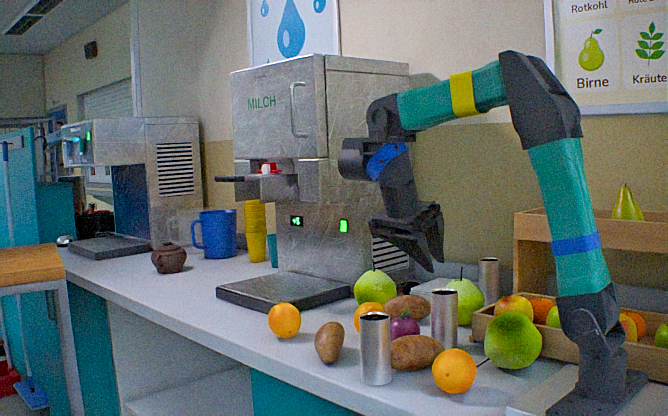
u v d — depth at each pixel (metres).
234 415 1.643
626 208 0.978
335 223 1.404
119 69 6.847
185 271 1.754
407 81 1.429
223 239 1.923
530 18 1.221
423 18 1.434
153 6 2.491
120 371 1.724
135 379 1.761
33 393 2.729
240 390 1.822
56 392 2.256
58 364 2.161
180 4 2.311
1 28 7.065
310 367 0.949
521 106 0.709
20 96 8.999
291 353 1.018
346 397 0.868
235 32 2.039
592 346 0.683
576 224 0.699
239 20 2.014
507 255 1.337
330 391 0.895
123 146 1.999
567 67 1.171
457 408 0.770
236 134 1.455
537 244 1.170
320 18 1.705
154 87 2.549
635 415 0.665
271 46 1.891
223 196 2.210
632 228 0.923
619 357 0.687
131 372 1.751
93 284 1.650
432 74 1.435
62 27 7.458
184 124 2.163
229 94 2.106
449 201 1.443
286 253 1.560
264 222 1.848
